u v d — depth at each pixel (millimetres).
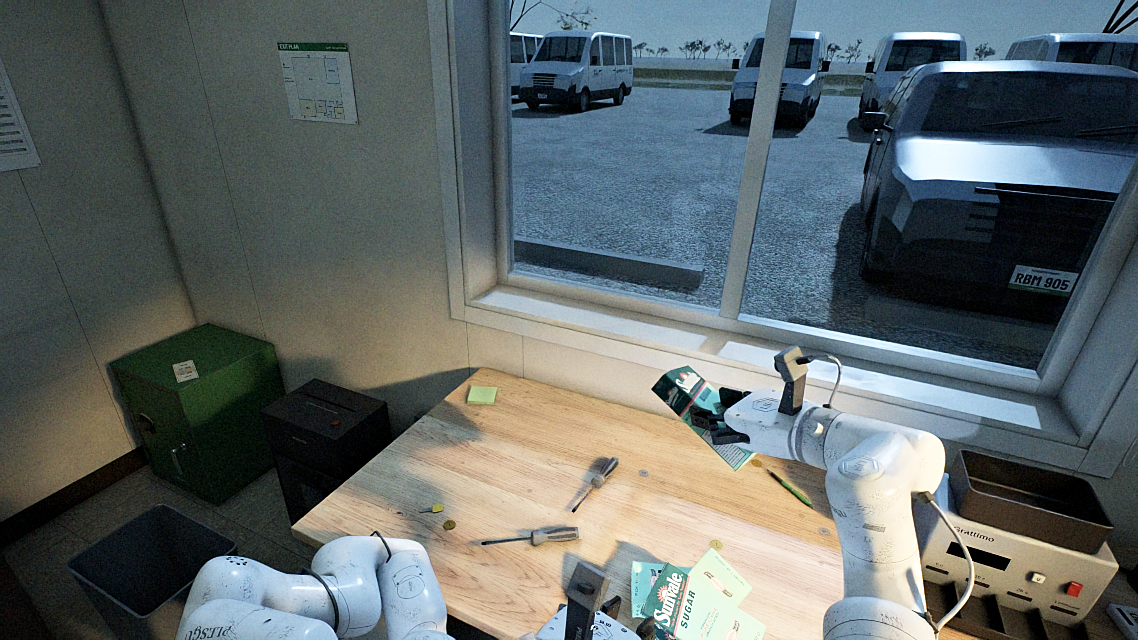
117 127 2018
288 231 1929
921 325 3769
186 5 1717
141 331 2241
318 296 1998
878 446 584
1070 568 915
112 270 2100
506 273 1783
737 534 1145
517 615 970
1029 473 1006
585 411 1530
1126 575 1067
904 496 539
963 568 997
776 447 691
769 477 1303
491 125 1595
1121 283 1096
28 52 1753
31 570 1880
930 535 1001
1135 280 1052
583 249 4770
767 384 1364
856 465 558
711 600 870
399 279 1785
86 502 2167
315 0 1503
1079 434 1123
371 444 1836
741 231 1406
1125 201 1070
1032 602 966
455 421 1478
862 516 542
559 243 4908
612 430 1455
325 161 1721
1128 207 1065
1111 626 969
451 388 1883
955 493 1005
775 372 1349
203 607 588
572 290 1699
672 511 1199
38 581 1842
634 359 1505
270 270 2060
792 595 1016
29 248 1859
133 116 2054
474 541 1116
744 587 916
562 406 1550
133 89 1992
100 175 2001
